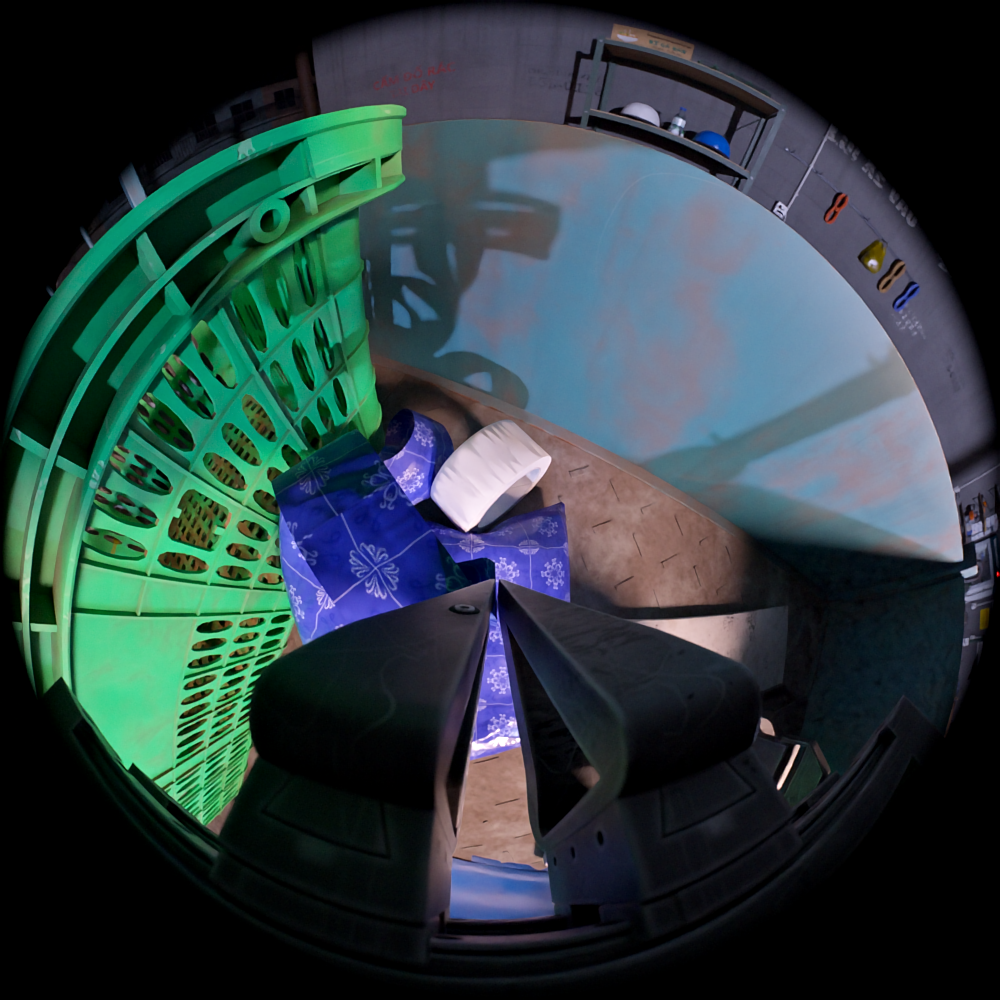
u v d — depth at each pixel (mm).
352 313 141
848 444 131
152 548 67
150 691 57
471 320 263
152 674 62
